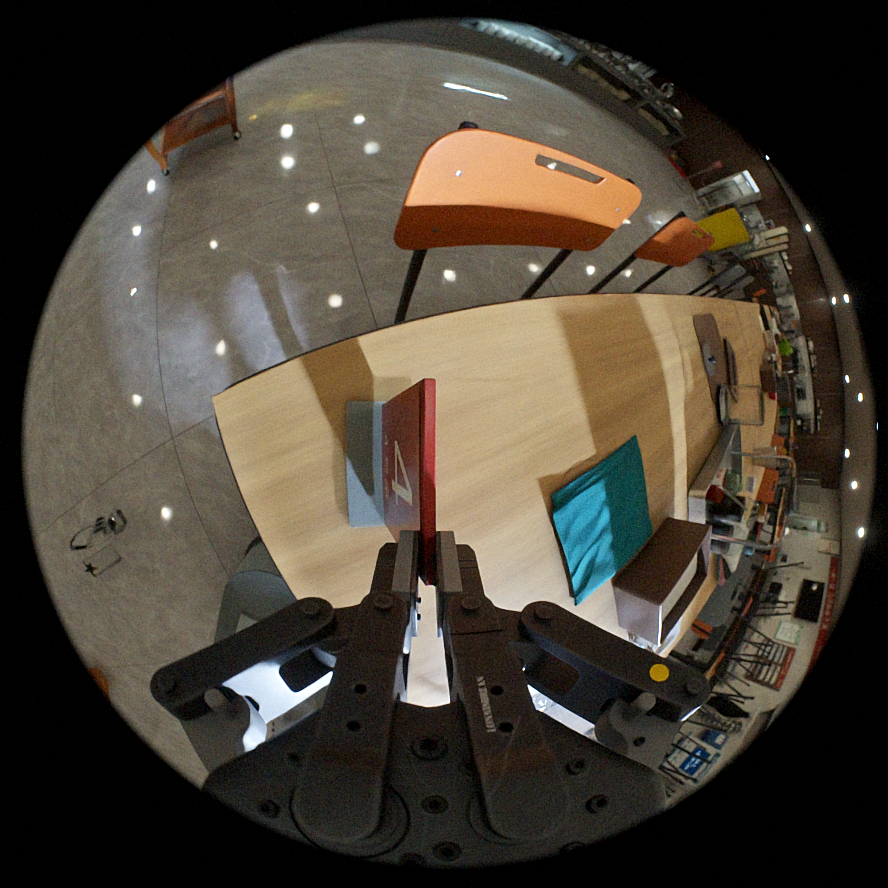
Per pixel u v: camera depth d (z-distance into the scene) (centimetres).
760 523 207.0
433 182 20.8
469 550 10.5
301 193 76.9
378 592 7.4
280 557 17.2
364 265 89.2
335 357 18.4
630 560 29.9
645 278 149.8
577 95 165.6
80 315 37.6
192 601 66.9
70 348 37.0
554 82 149.6
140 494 60.5
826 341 189.5
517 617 7.2
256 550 67.7
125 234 42.0
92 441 48.6
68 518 38.3
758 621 187.7
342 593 18.7
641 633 25.8
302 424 17.8
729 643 95.2
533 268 113.8
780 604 186.9
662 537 29.9
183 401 68.5
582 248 40.5
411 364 20.2
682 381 34.1
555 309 24.7
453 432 21.4
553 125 130.5
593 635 5.6
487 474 22.4
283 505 17.4
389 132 86.3
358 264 88.5
